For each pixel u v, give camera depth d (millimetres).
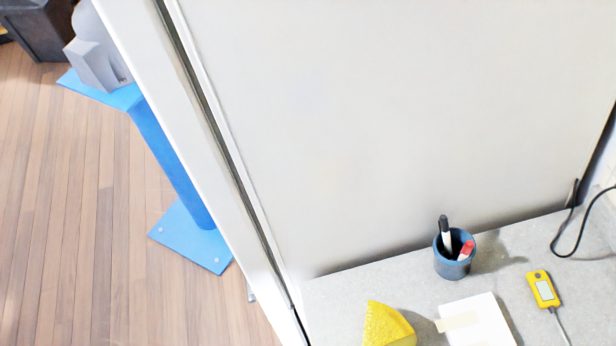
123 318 2185
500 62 773
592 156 1072
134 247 2391
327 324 1059
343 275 1117
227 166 838
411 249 1159
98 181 2678
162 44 632
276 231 994
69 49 1510
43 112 3084
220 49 654
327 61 704
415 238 1125
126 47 625
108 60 1554
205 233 2353
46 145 2907
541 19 725
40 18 3019
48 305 2286
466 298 1017
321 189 921
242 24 634
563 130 935
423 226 1093
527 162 990
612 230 1035
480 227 1147
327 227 1020
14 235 2558
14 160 2881
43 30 3125
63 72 3286
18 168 2836
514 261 1070
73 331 2189
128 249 2391
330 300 1088
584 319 979
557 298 995
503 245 1095
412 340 961
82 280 2333
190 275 2253
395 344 950
